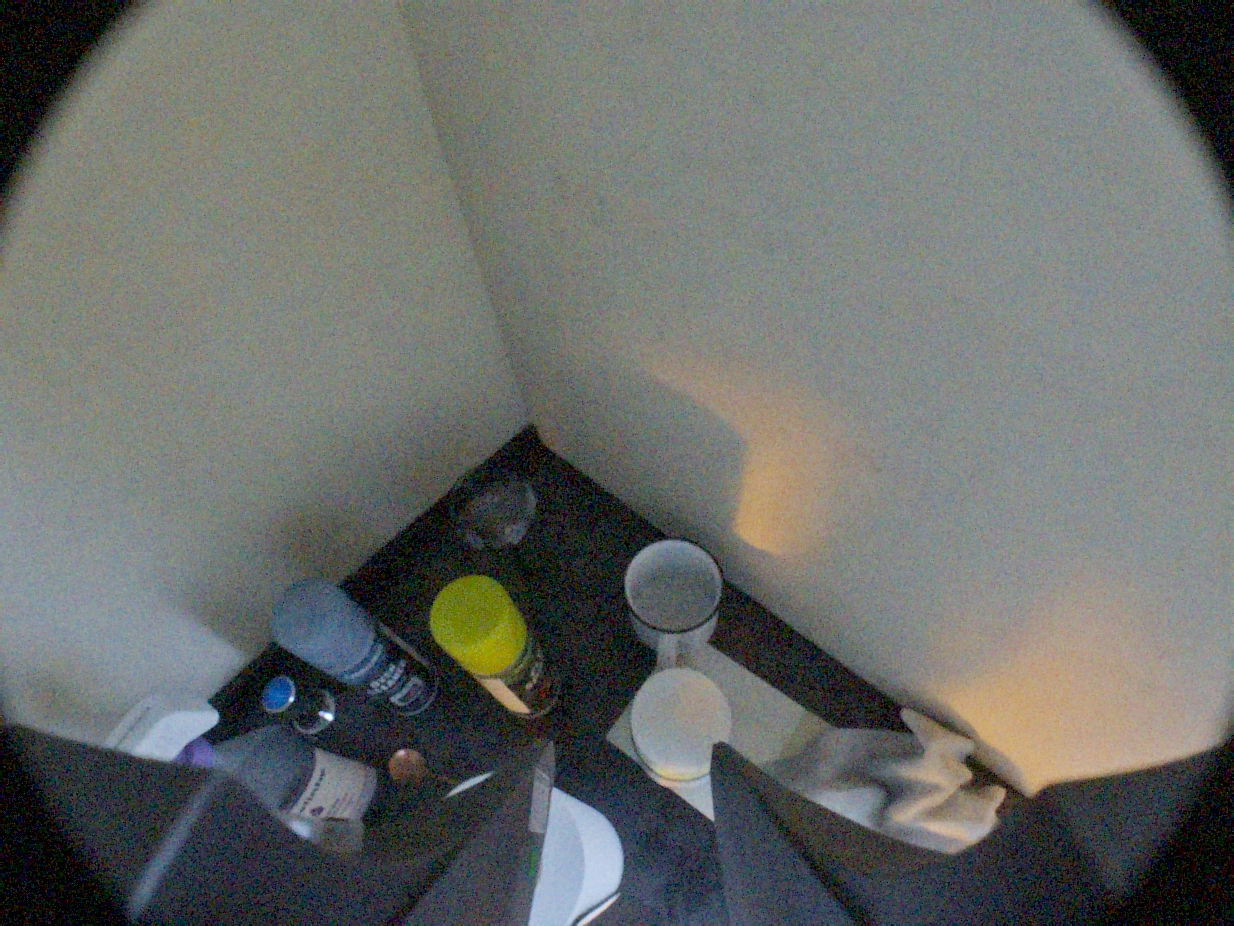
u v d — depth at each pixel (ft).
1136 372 0.641
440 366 1.799
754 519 1.559
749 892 0.296
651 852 1.511
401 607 1.989
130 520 1.278
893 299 0.833
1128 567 0.818
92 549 1.232
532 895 0.353
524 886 0.329
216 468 1.396
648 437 1.673
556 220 1.284
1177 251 0.526
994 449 0.874
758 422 1.262
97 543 1.236
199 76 0.939
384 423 1.749
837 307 0.915
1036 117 0.549
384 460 1.828
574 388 1.803
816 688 1.723
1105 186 0.543
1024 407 0.790
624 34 0.835
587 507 2.158
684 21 0.756
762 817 0.274
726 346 1.168
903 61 0.607
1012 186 0.615
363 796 1.545
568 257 1.349
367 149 1.270
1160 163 0.486
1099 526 0.816
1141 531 0.765
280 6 0.971
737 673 1.770
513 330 1.833
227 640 1.697
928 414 0.925
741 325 1.098
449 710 1.776
